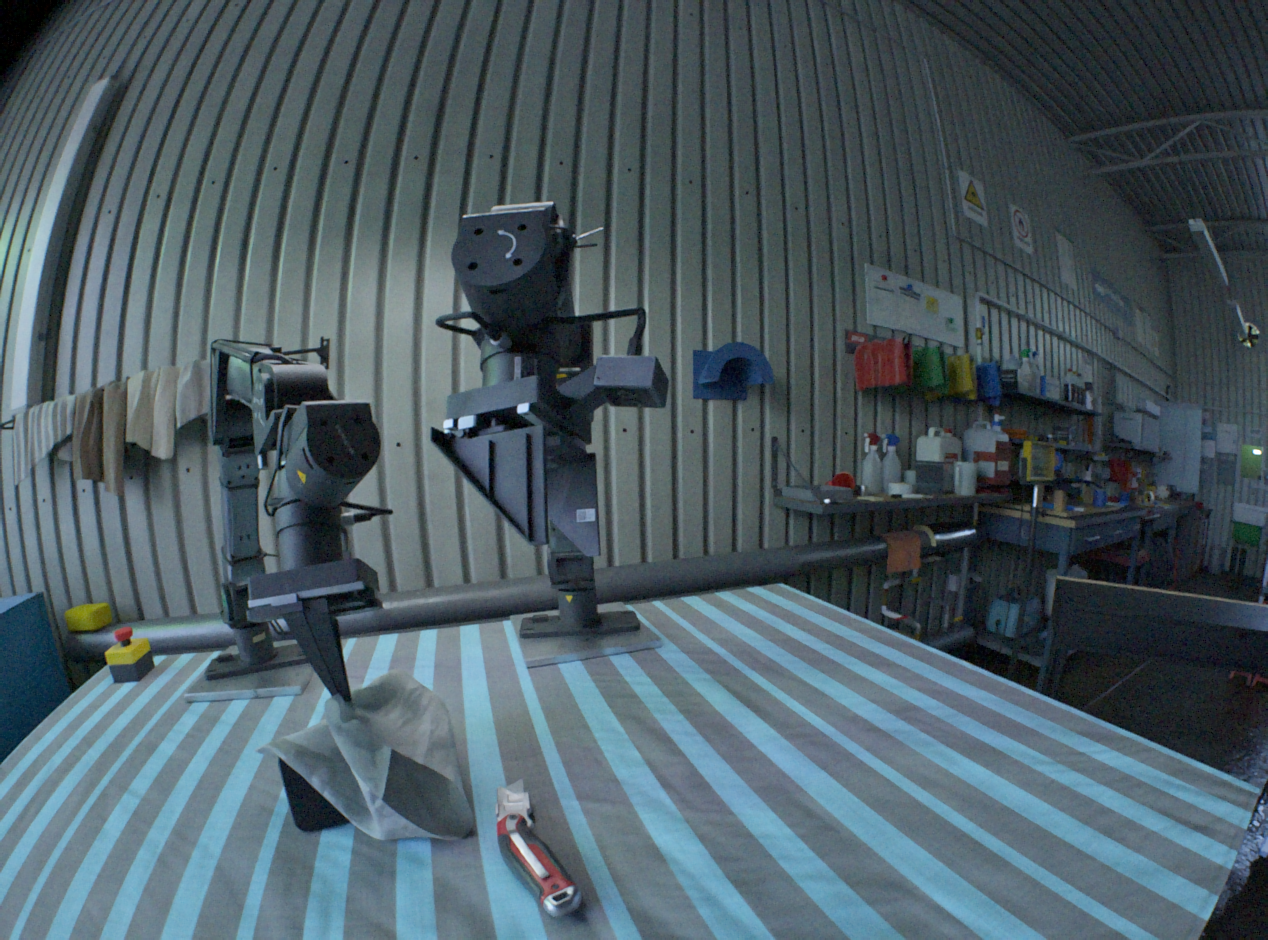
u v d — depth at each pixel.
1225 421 3.999
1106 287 3.114
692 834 0.381
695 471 1.748
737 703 0.602
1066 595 1.330
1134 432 3.147
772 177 1.653
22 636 0.521
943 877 0.310
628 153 1.406
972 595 2.581
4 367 0.471
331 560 0.343
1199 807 0.296
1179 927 0.189
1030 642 2.418
